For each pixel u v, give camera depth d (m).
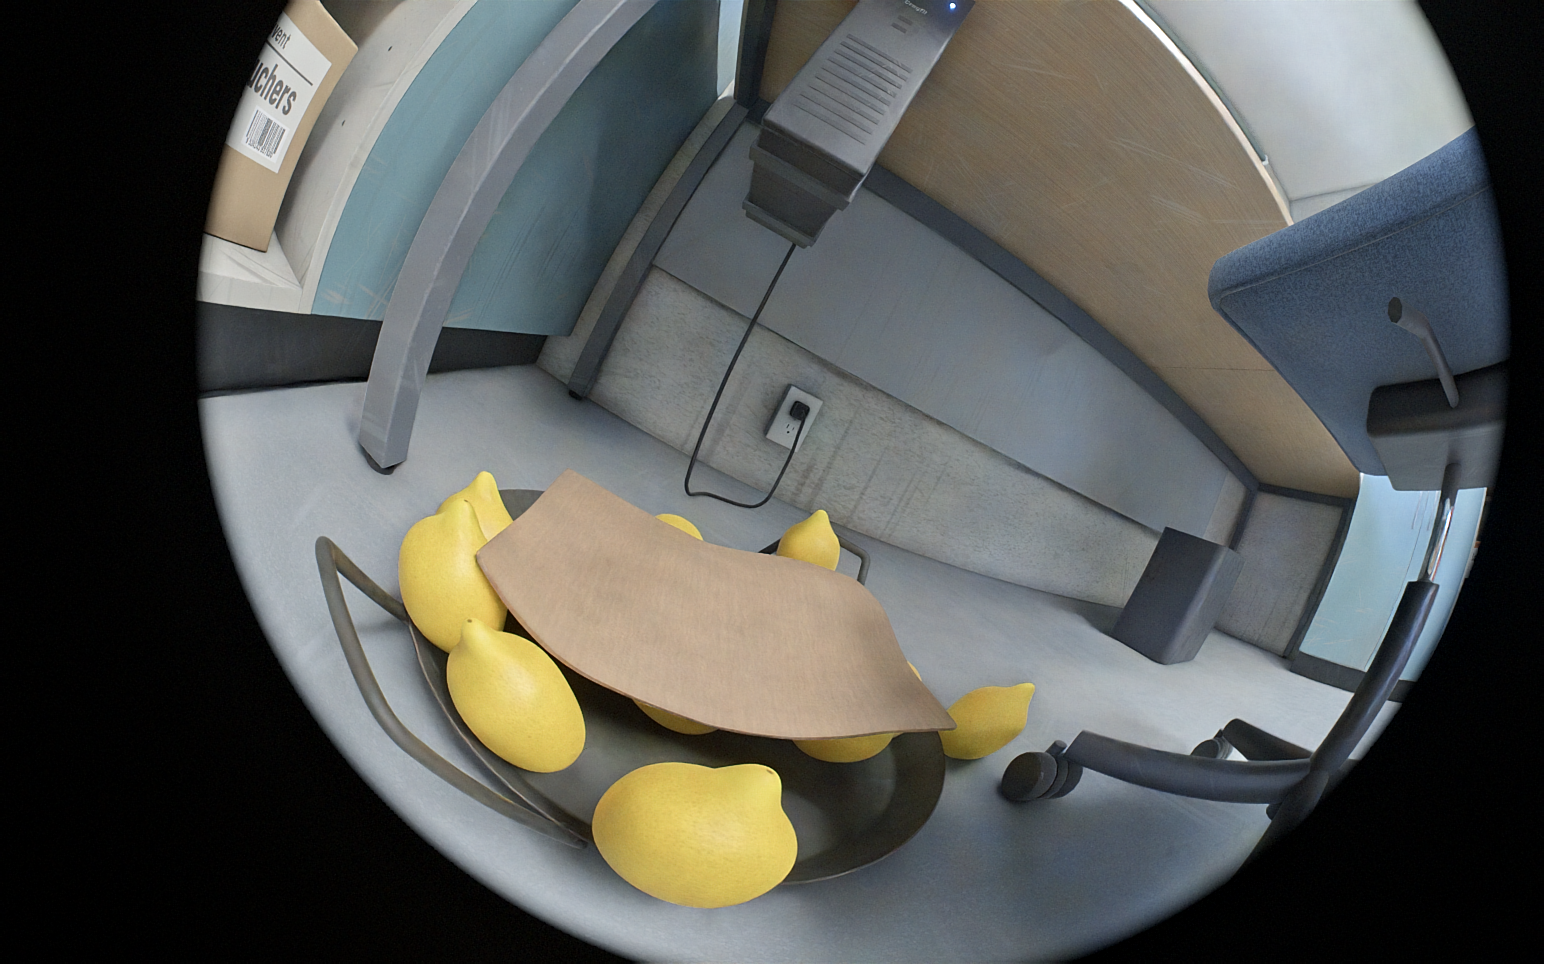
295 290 0.101
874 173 0.921
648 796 0.065
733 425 0.905
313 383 0.160
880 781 0.201
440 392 0.385
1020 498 1.083
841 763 0.212
